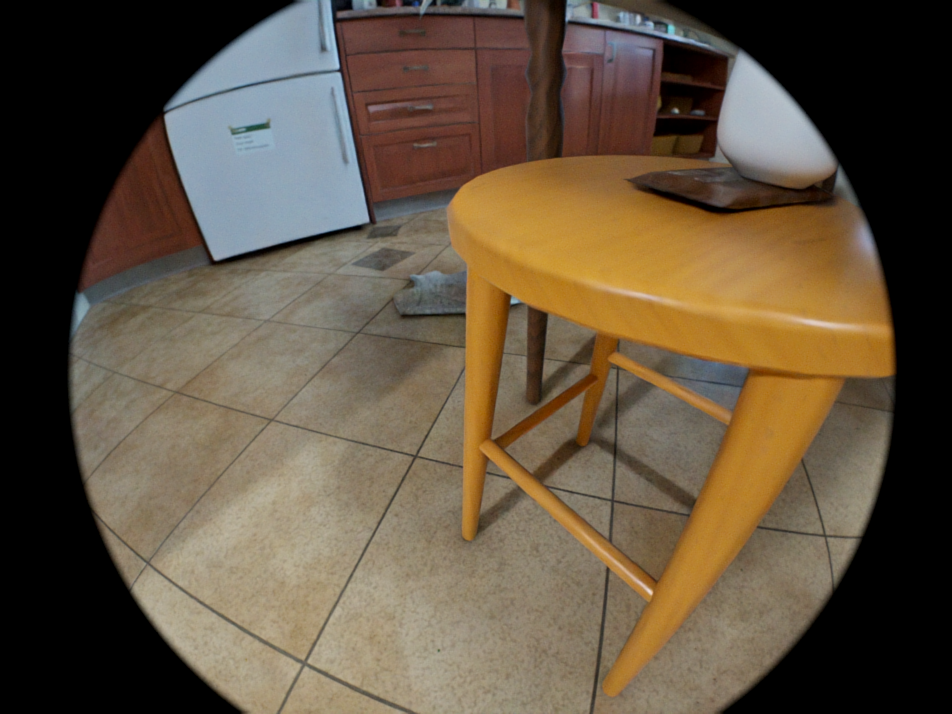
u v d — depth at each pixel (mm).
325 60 1205
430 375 799
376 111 1467
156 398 787
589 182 231
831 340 93
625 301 115
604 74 1821
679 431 635
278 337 965
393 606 438
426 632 413
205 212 1296
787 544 454
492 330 272
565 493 554
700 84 2155
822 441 586
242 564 481
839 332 93
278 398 766
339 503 559
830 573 405
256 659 382
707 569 185
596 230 153
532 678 368
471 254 166
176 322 1090
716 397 695
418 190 1747
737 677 336
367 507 552
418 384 777
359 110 1434
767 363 104
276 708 338
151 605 417
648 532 495
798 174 164
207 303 1182
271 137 1270
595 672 368
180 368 880
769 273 115
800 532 465
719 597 415
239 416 726
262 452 647
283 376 826
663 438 625
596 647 388
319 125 1328
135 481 595
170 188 1247
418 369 818
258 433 687
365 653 394
